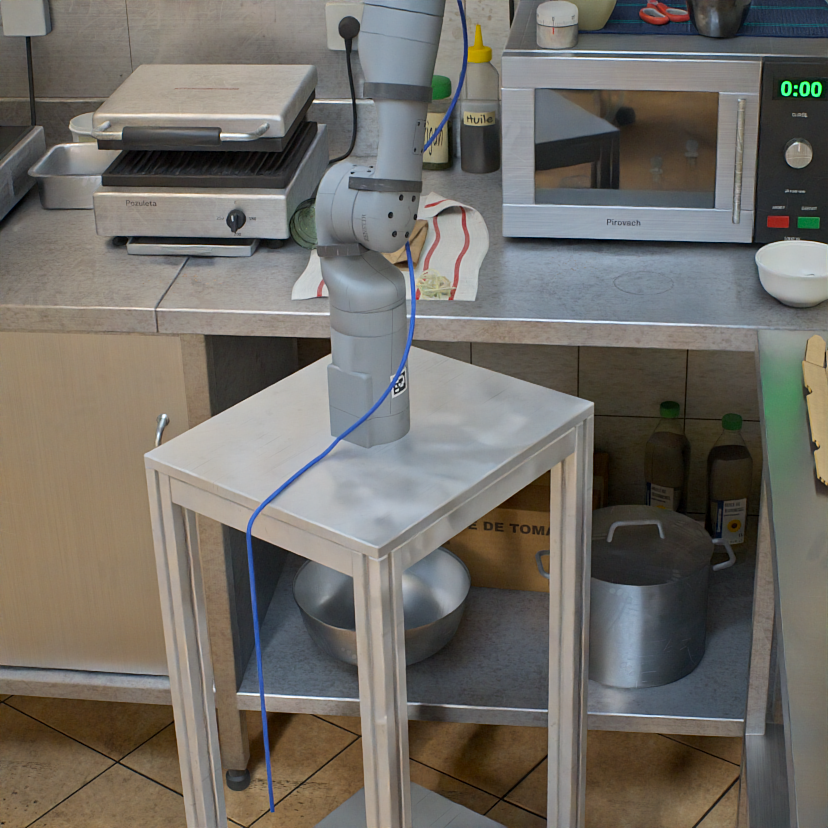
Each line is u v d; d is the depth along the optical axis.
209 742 2.326
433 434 2.160
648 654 2.850
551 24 2.594
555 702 2.418
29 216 2.914
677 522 2.944
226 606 2.828
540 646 3.001
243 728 2.953
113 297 2.599
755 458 3.319
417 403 2.235
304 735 3.136
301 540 2.010
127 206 2.730
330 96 3.103
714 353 3.233
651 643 2.841
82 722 3.184
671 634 2.844
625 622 2.824
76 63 3.135
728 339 2.463
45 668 2.979
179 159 2.789
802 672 1.724
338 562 1.984
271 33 3.064
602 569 2.824
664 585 2.795
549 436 2.158
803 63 2.541
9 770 3.064
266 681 2.932
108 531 2.827
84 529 2.832
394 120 1.977
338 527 1.970
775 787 2.596
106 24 3.094
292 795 2.989
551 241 2.746
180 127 2.599
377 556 1.936
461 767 3.045
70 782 3.032
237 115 2.671
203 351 2.624
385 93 1.968
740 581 3.161
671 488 3.185
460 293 2.571
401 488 2.044
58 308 2.578
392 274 2.080
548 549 3.105
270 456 2.121
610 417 3.320
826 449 2.108
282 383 2.297
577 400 2.231
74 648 2.944
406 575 3.101
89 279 2.663
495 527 3.106
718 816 2.908
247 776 3.001
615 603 2.814
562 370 3.289
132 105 2.728
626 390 3.290
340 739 3.124
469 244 2.740
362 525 1.973
